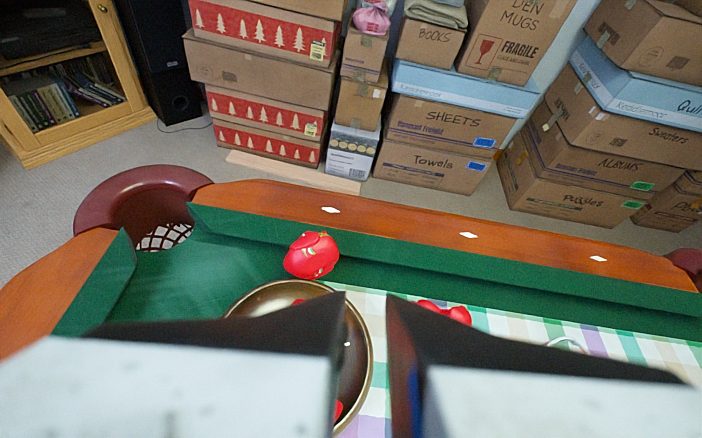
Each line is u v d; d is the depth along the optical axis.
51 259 0.481
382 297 0.579
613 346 0.597
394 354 0.074
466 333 0.060
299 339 0.050
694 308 0.633
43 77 1.518
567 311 0.628
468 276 0.594
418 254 0.600
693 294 0.653
